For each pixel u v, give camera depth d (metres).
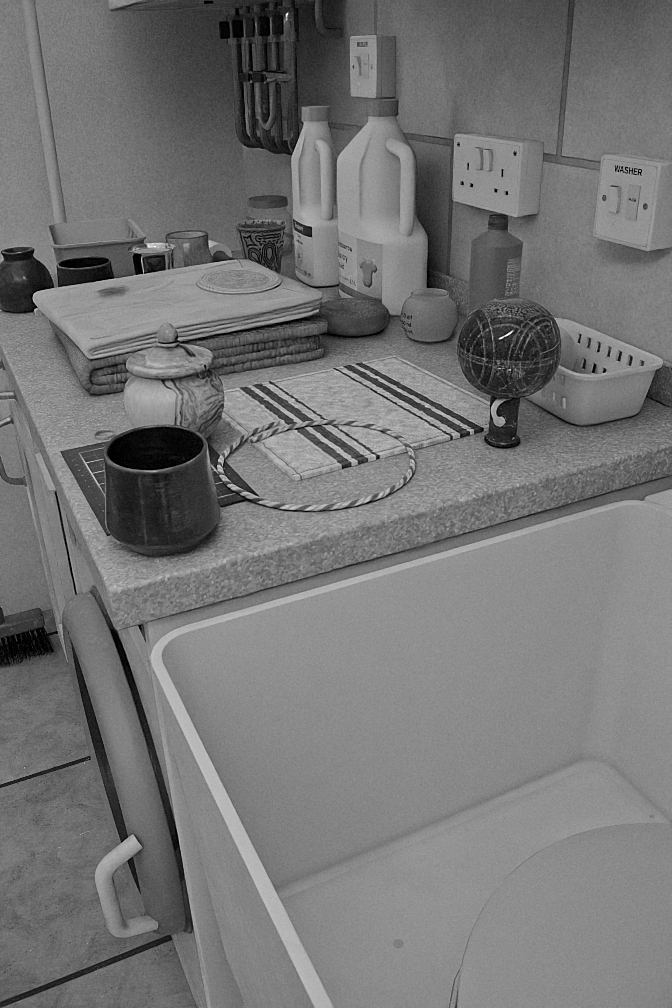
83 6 1.606
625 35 0.844
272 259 1.262
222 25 1.546
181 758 0.595
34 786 1.621
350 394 0.928
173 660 0.629
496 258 0.963
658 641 0.813
